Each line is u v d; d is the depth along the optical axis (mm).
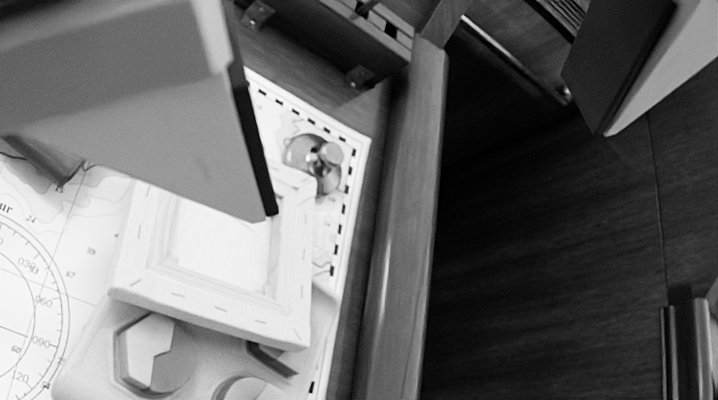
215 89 54
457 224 1657
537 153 1521
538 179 1484
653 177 1218
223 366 423
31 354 357
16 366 349
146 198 391
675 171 1178
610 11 77
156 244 383
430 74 669
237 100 60
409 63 599
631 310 1142
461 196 1690
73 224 401
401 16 677
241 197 75
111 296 360
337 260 547
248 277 445
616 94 81
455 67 1387
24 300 364
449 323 1530
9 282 360
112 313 380
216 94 55
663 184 1191
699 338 987
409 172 600
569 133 1455
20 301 362
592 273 1251
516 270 1425
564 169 1429
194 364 392
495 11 1212
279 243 459
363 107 627
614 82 81
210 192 72
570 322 1246
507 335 1367
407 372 523
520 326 1348
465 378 1413
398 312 537
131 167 61
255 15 560
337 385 508
